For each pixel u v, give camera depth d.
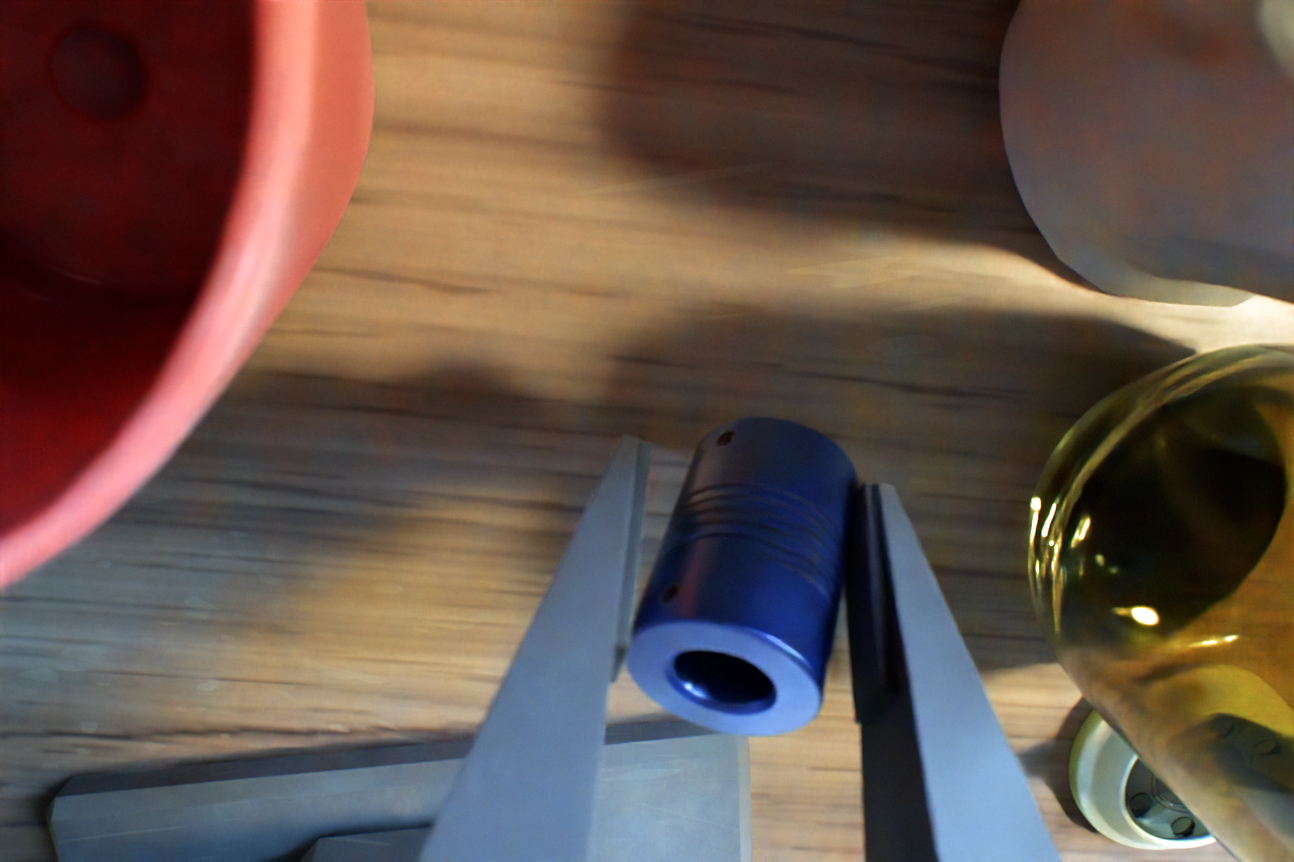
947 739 0.097
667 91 0.155
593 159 0.157
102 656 0.175
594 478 0.174
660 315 0.166
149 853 0.175
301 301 0.160
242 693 0.180
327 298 0.160
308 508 0.170
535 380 0.167
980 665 0.193
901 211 0.164
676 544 0.116
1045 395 0.177
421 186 0.156
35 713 0.178
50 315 0.137
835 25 0.154
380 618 0.178
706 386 0.170
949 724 0.098
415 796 0.176
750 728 0.116
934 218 0.165
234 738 0.183
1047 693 0.196
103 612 0.173
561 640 0.097
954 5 0.155
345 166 0.096
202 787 0.174
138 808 0.172
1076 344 0.174
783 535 0.113
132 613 0.173
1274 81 0.096
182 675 0.178
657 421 0.171
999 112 0.161
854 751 0.196
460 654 0.182
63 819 0.171
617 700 0.188
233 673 0.179
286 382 0.164
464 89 0.152
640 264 0.163
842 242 0.165
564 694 0.093
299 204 0.067
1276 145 0.097
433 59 0.151
